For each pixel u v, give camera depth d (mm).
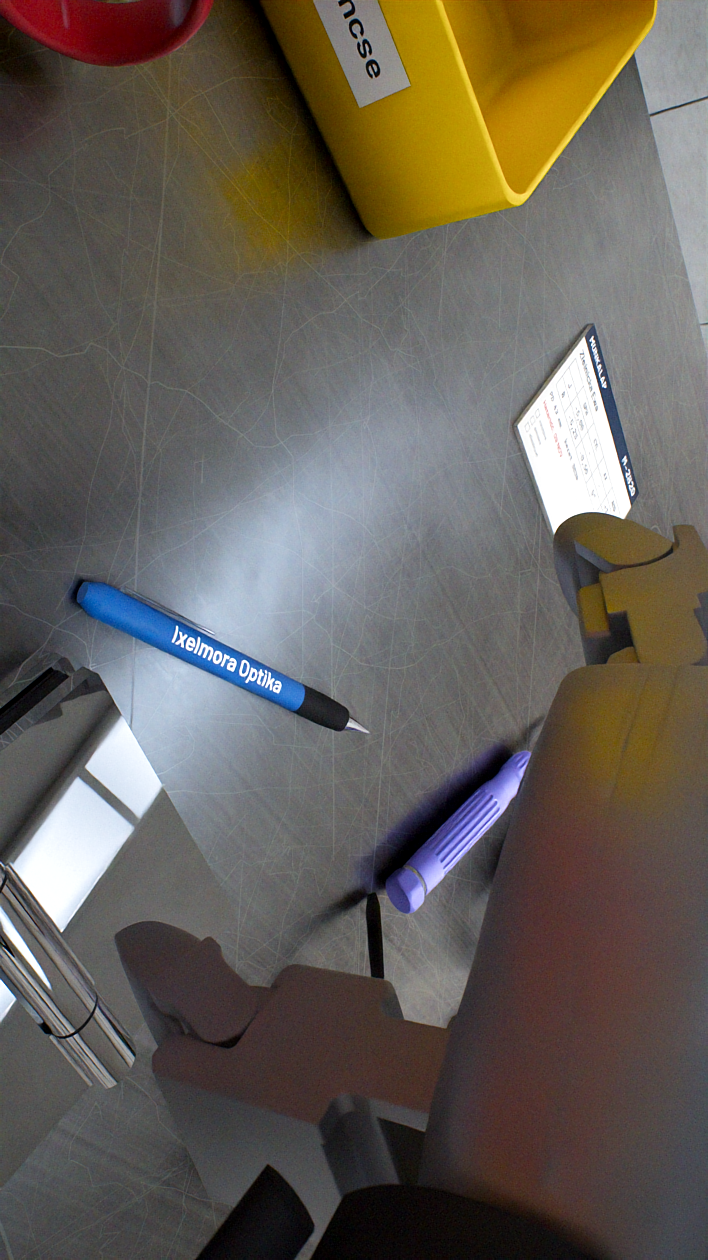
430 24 232
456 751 392
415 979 395
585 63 307
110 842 237
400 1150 129
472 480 373
